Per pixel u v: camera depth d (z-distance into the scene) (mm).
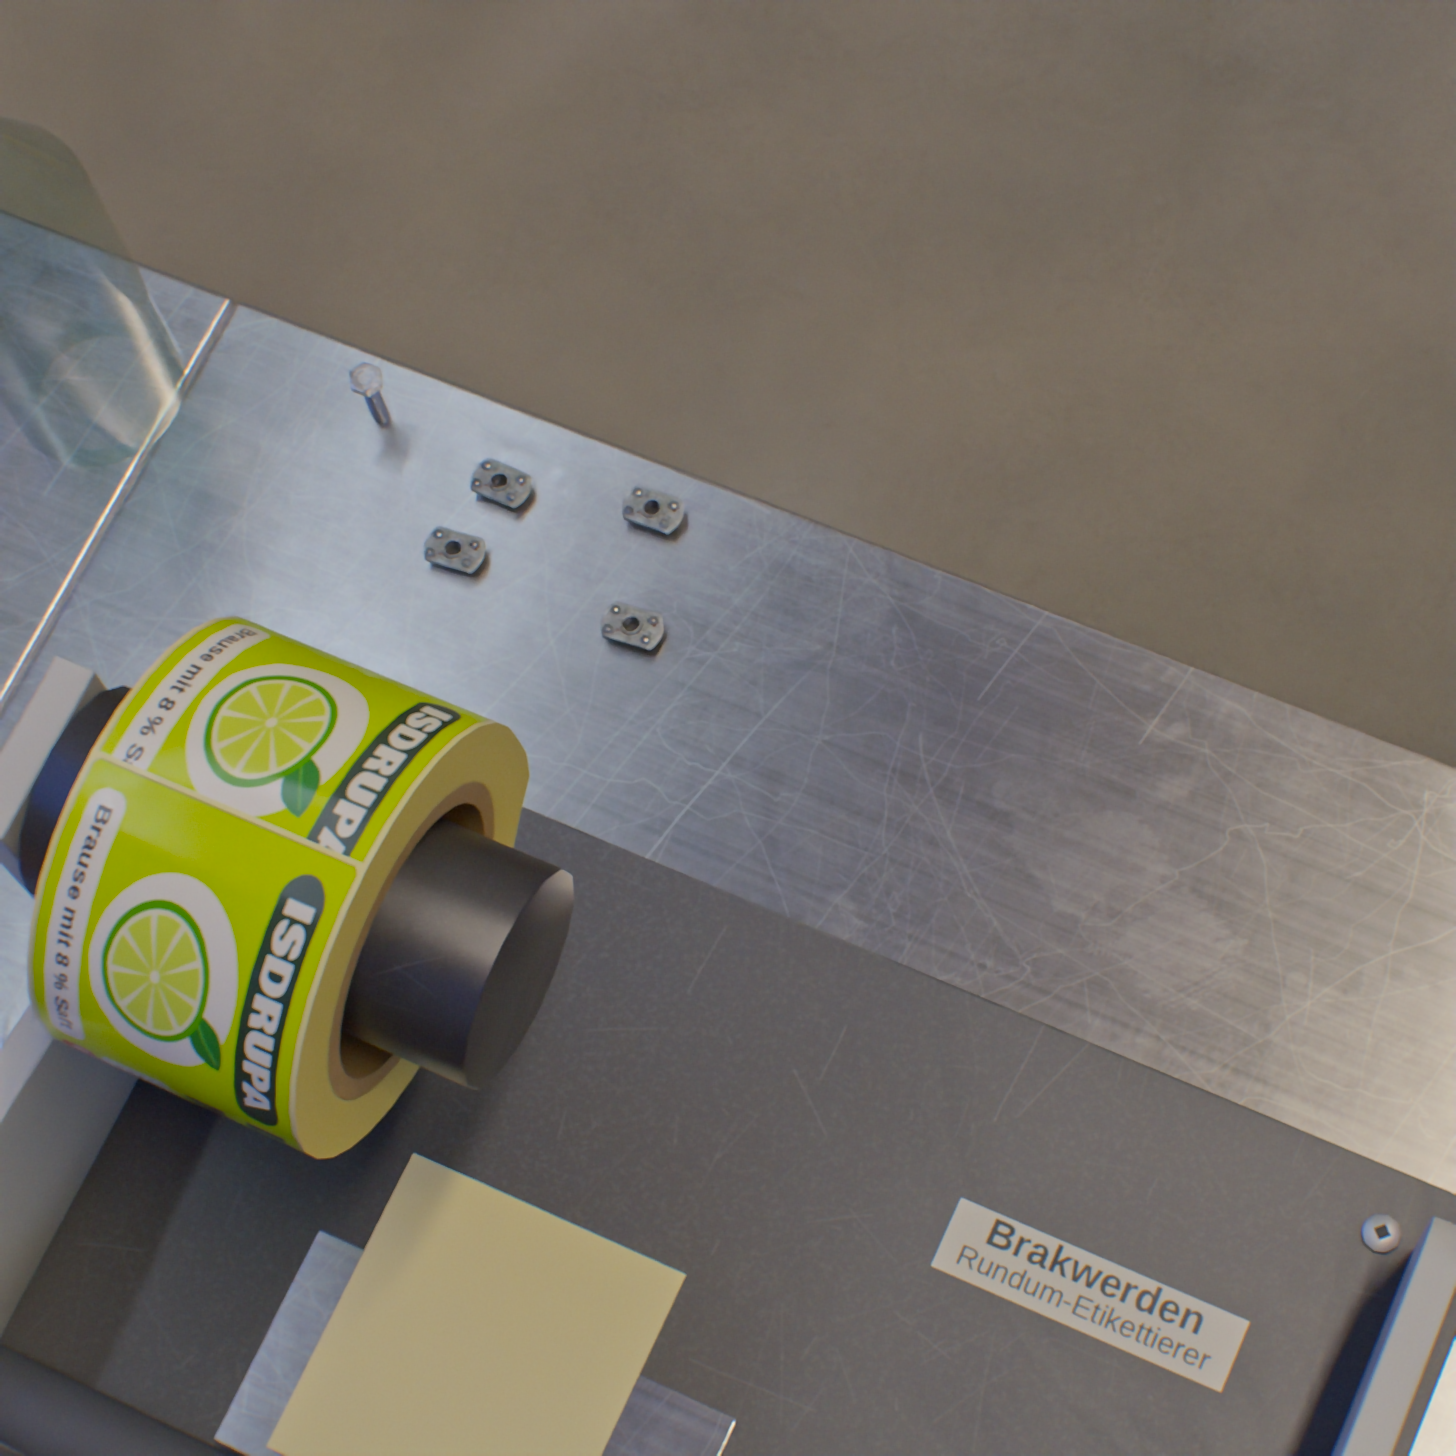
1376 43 2035
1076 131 2031
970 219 2015
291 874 740
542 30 2096
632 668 998
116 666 1014
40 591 1027
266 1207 933
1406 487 1920
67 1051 891
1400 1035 932
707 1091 933
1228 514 1924
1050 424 1957
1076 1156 916
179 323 1058
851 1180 920
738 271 2016
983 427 1960
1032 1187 914
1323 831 957
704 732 988
